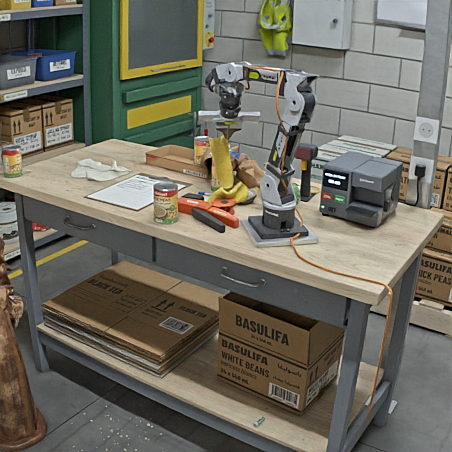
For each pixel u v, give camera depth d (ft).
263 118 14.552
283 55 13.482
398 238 5.841
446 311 9.521
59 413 7.598
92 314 7.768
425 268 9.607
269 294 5.650
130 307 7.975
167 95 13.301
